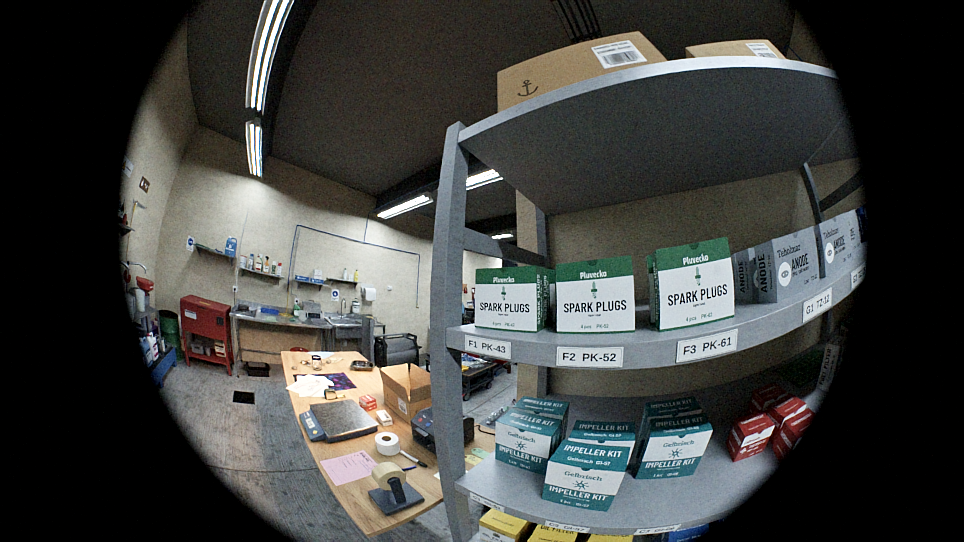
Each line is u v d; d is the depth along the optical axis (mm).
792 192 204
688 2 477
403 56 1316
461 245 347
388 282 3991
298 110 1559
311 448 283
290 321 1834
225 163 1384
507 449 258
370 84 1532
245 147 1697
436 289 309
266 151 1930
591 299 228
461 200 366
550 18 1021
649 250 545
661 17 727
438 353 276
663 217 539
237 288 1460
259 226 1972
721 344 97
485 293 305
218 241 1284
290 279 2327
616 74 227
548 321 306
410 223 4752
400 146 2534
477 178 2545
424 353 4257
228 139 1370
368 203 3881
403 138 2385
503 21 1080
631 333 185
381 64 1347
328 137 2136
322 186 3048
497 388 2689
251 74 587
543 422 280
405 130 2247
